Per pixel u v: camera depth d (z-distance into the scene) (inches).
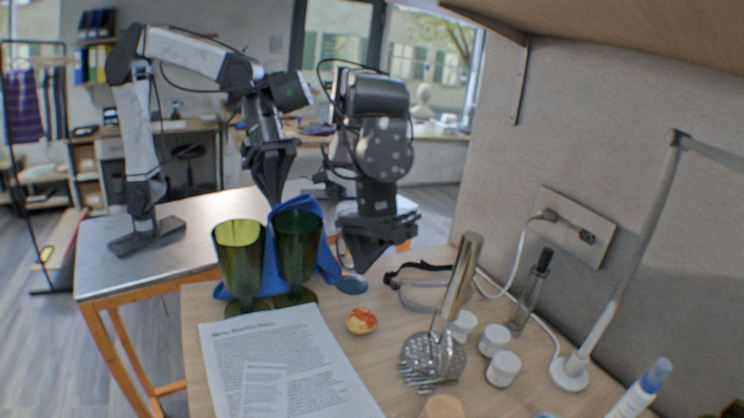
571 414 14.91
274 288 22.56
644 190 15.89
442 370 16.74
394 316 22.91
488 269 29.37
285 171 21.59
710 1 5.17
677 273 13.88
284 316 21.28
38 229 78.27
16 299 50.68
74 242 66.91
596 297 19.36
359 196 17.54
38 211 88.02
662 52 12.47
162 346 54.38
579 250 20.24
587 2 10.34
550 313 23.10
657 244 15.19
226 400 14.69
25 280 57.13
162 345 54.60
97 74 83.09
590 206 19.72
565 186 21.52
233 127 71.59
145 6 88.61
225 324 19.65
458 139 151.69
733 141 10.28
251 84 20.20
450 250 32.28
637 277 16.47
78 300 17.38
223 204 33.75
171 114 104.53
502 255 27.73
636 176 16.33
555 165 22.14
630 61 15.33
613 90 16.92
